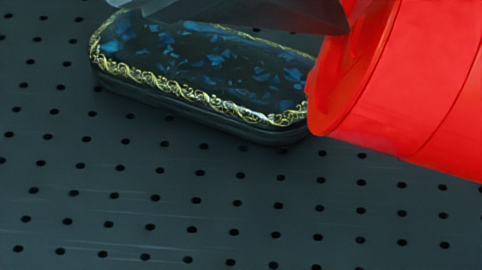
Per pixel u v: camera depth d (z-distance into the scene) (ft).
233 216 2.621
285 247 2.565
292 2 1.419
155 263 2.531
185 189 2.672
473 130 1.401
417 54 1.359
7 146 2.753
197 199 2.663
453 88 1.373
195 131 2.793
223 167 2.718
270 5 1.385
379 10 1.455
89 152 2.744
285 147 2.763
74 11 3.076
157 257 2.542
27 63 2.957
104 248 2.556
